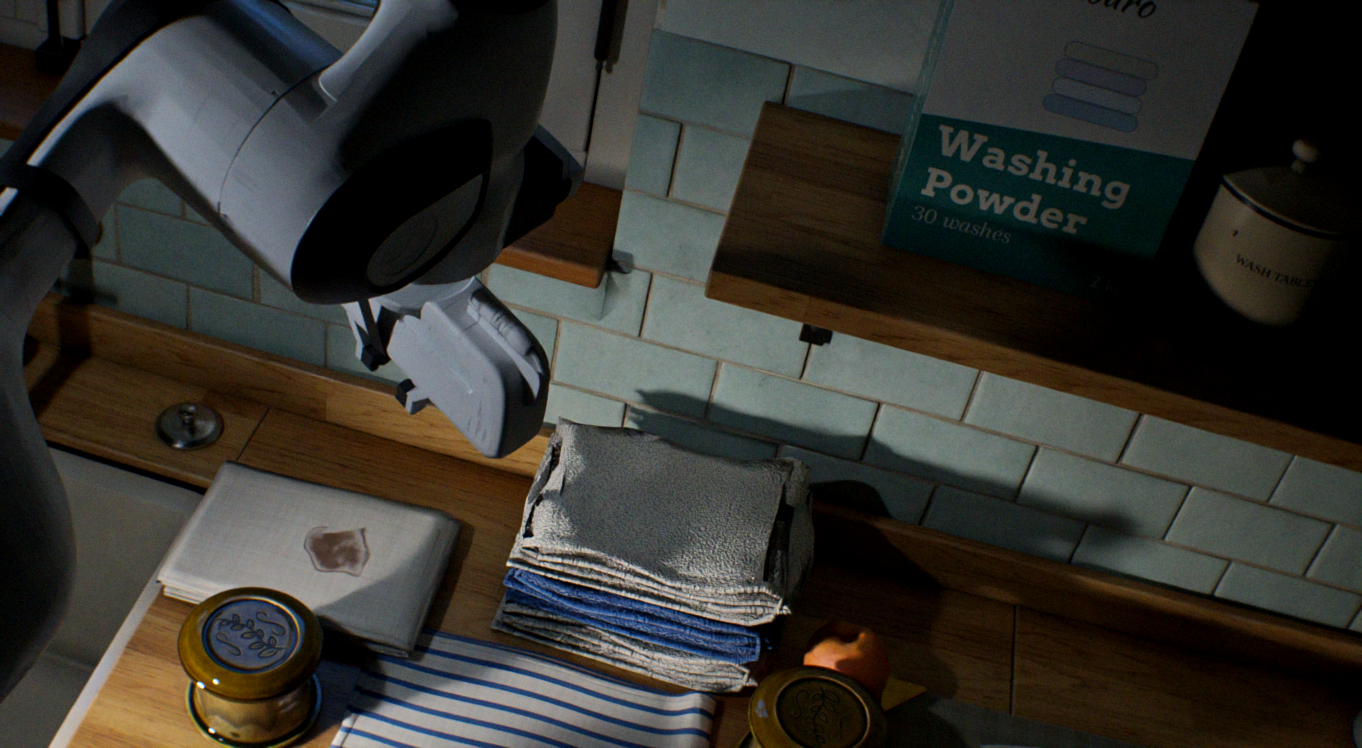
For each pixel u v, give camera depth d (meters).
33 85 1.364
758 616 1.237
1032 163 0.985
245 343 1.462
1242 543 1.366
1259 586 1.395
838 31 1.141
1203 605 1.398
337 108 0.594
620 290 1.331
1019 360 0.986
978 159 0.991
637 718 1.259
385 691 1.233
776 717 1.181
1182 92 0.931
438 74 0.609
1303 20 1.052
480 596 1.338
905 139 1.048
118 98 0.606
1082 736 1.317
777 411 1.380
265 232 0.598
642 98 1.207
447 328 0.767
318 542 1.315
